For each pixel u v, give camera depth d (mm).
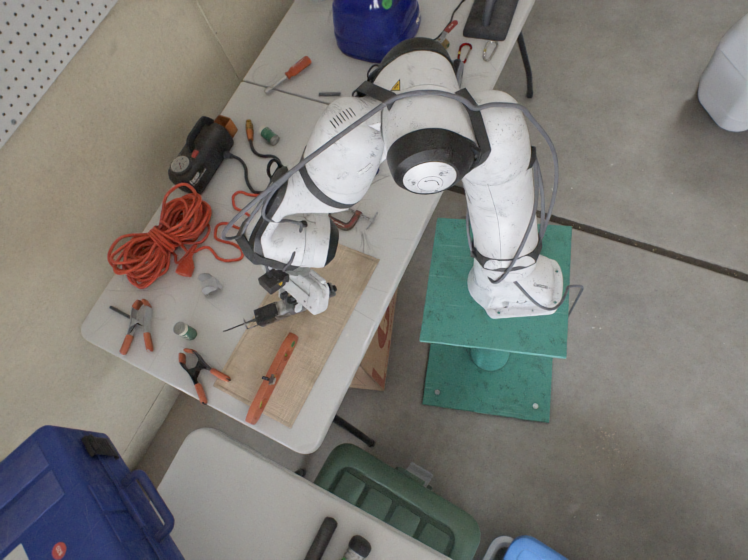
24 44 1077
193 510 1144
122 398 1765
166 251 1388
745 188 1958
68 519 824
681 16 2307
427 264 2075
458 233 1308
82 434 958
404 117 620
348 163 683
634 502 1638
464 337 1204
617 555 1593
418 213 1324
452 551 1283
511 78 2347
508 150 686
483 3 1518
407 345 1964
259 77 1607
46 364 1435
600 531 1625
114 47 1287
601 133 2157
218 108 1693
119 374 1711
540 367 1834
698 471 1639
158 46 1402
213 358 1275
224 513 1130
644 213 1992
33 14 1072
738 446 1645
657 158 2069
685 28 2279
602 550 1605
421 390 1891
